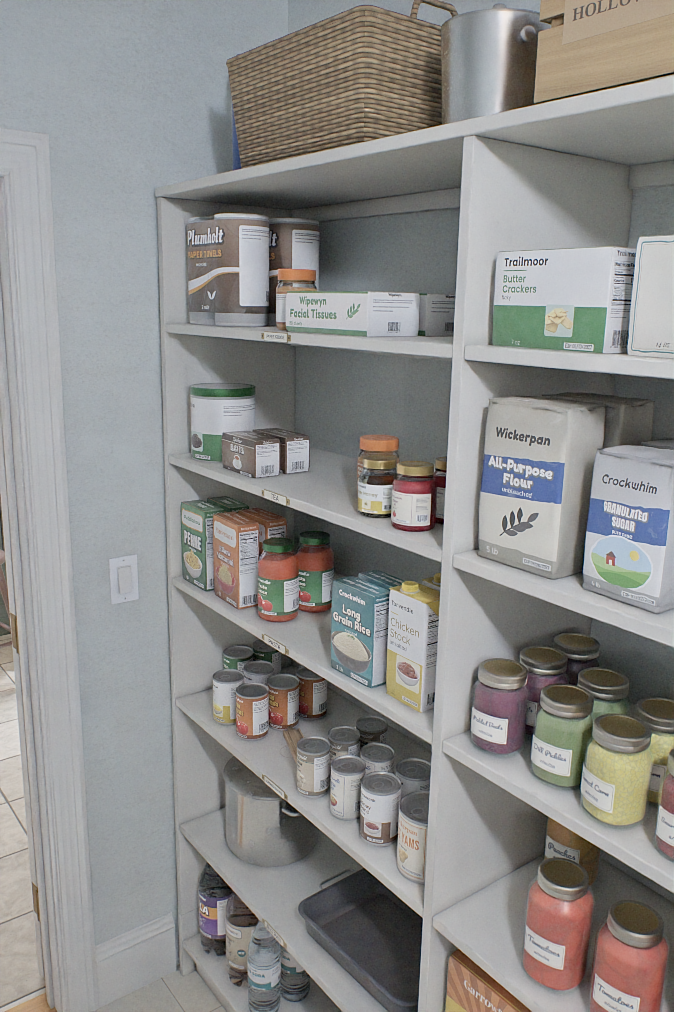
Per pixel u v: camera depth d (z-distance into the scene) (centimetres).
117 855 214.1
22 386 175.5
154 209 185.9
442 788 131.4
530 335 108.9
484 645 130.5
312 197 177.3
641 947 109.8
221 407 182.8
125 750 209.3
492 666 125.6
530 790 115.8
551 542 109.8
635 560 100.1
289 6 194.8
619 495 100.8
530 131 105.5
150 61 178.8
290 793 169.8
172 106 183.7
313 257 178.5
